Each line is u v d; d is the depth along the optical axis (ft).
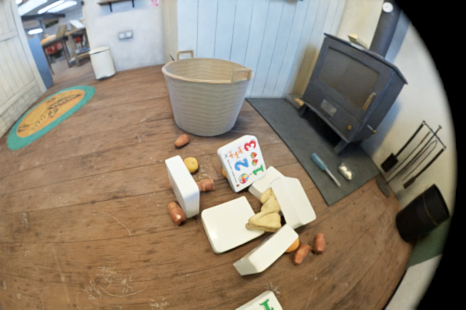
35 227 1.491
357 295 0.972
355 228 1.582
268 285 1.288
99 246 1.499
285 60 3.007
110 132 2.772
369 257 1.254
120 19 3.849
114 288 1.228
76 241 1.493
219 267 1.441
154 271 1.393
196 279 1.361
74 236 1.526
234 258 1.500
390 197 1.859
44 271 1.160
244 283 1.323
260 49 2.741
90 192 1.939
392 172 1.789
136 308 1.125
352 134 1.991
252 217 1.425
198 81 1.771
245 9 1.993
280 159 2.419
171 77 1.913
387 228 1.462
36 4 6.759
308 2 1.736
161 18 4.262
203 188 1.928
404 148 1.425
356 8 1.320
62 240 1.464
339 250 1.424
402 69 1.086
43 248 1.340
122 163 2.287
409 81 1.032
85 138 2.676
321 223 1.698
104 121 3.025
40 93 4.637
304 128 3.002
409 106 1.234
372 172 2.254
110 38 4.312
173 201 1.922
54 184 1.976
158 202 1.906
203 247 1.579
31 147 2.555
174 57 3.167
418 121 1.098
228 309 1.156
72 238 1.505
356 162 2.421
